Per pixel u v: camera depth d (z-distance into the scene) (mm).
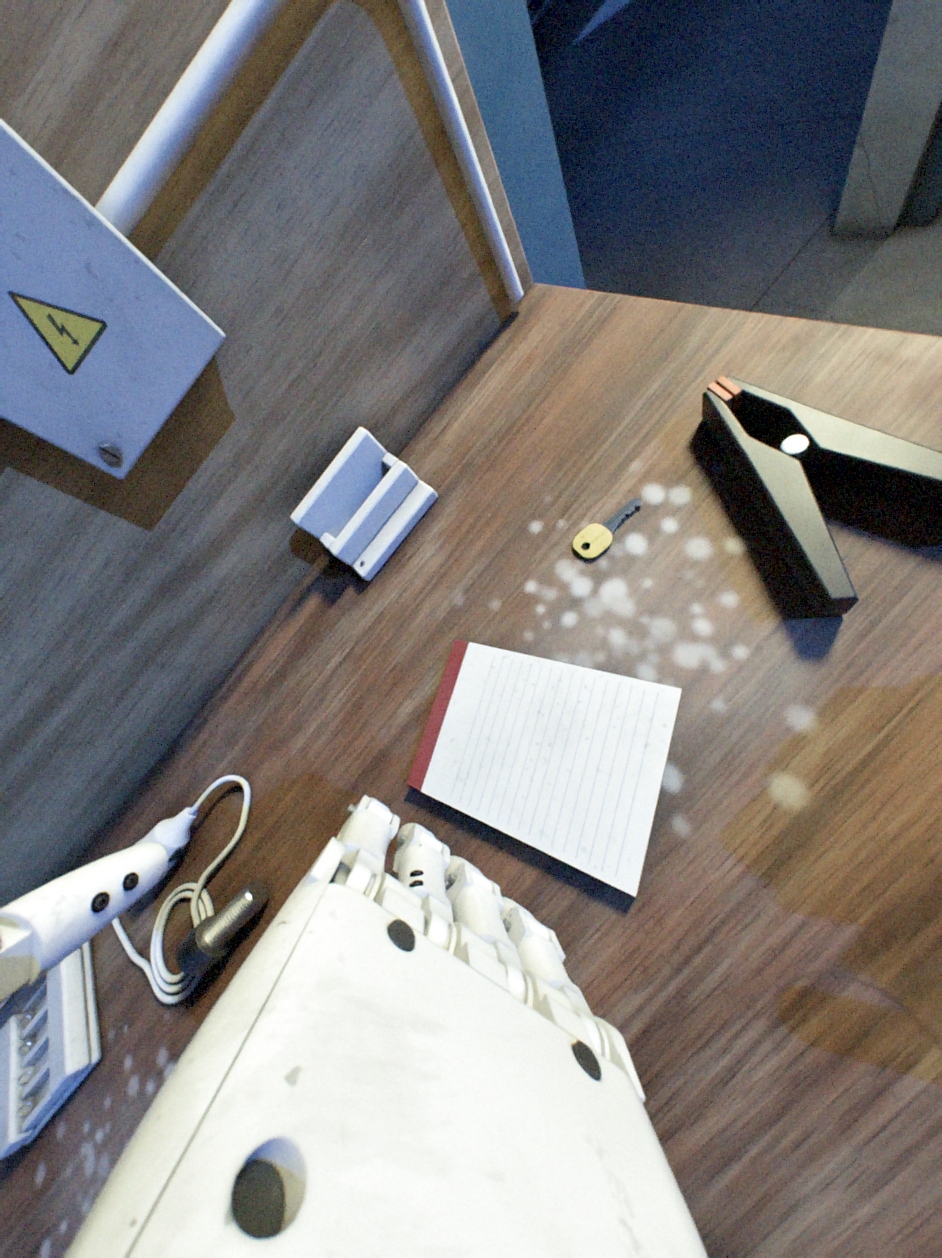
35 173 176
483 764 250
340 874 83
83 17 184
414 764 272
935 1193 139
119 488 284
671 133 1674
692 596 232
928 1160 141
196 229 239
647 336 303
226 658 414
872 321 1088
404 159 278
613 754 217
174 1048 305
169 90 207
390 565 357
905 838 166
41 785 372
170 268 241
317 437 346
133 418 239
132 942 362
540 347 353
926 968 154
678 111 1695
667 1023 182
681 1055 177
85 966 371
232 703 401
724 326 276
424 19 236
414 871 106
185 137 209
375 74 247
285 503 361
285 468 344
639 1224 50
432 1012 59
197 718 421
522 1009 73
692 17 1841
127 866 87
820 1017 162
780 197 1339
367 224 285
